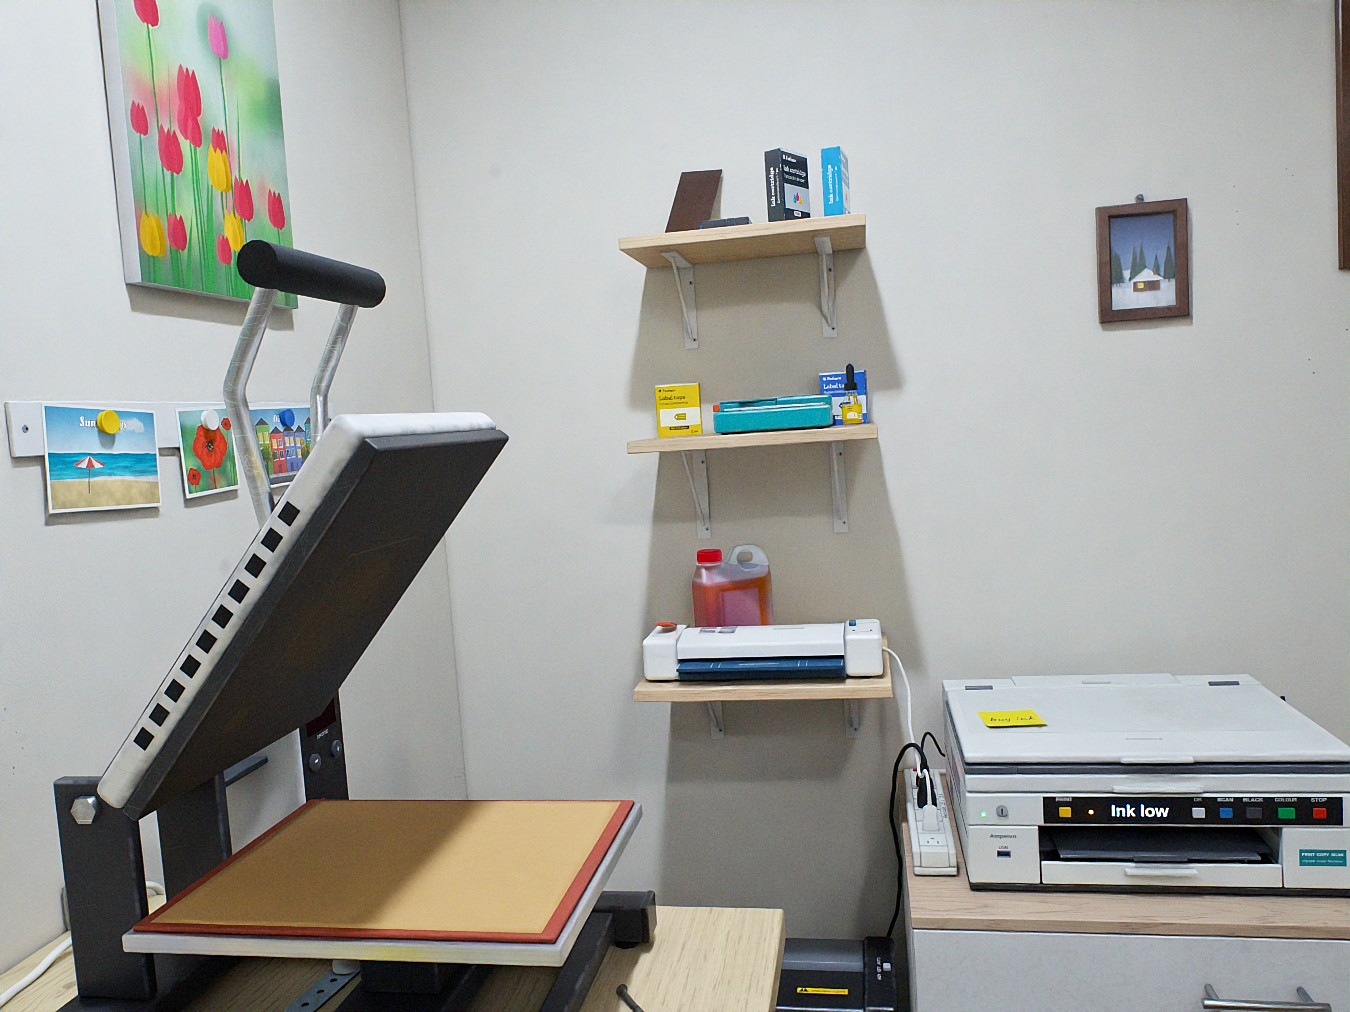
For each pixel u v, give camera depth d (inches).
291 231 52.58
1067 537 64.01
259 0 50.57
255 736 29.74
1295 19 59.20
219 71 47.12
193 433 44.87
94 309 39.80
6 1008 31.70
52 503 36.90
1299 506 61.44
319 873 28.67
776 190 57.63
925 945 47.62
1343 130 58.64
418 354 68.82
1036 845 48.70
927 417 64.91
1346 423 60.58
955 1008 47.63
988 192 63.06
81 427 38.46
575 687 70.78
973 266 63.60
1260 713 51.86
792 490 66.86
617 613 69.76
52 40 38.42
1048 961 46.66
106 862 28.75
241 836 35.91
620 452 68.73
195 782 27.77
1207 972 45.43
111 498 39.79
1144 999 46.03
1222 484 62.11
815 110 64.50
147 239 41.86
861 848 68.13
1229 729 49.80
